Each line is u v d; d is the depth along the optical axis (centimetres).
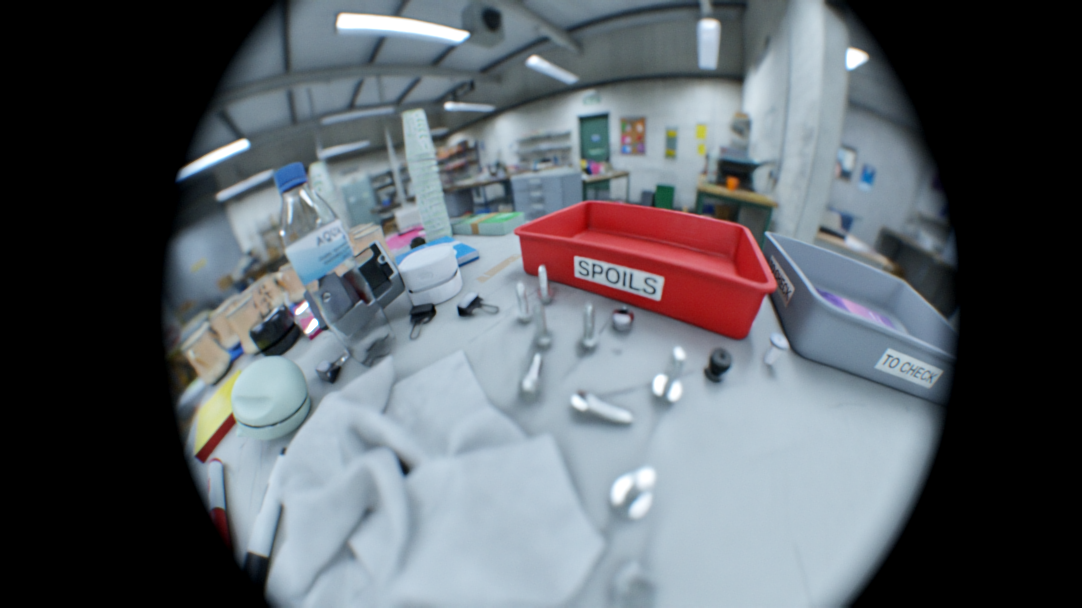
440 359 20.3
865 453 6.4
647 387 16.4
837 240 85.9
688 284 19.6
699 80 268.4
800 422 10.8
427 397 16.1
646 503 9.1
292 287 32.0
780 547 5.6
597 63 343.3
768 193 148.8
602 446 13.1
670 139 359.2
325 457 10.5
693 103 298.3
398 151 589.6
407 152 41.7
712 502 9.0
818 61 42.9
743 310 17.0
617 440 13.3
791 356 15.9
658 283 21.5
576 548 8.2
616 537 8.6
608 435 13.7
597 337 20.0
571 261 27.2
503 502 9.5
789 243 26.2
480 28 163.3
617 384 17.0
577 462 12.4
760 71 137.7
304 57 117.3
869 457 6.1
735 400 14.0
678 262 19.1
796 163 92.1
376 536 6.9
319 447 10.8
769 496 8.0
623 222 43.5
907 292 11.8
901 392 7.4
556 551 8.1
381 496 8.3
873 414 8.0
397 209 627.6
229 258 217.7
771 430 11.2
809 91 60.3
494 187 685.3
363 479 7.6
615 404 15.6
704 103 287.1
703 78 258.2
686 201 404.3
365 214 534.3
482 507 8.3
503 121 537.7
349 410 10.1
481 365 19.6
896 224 134.9
